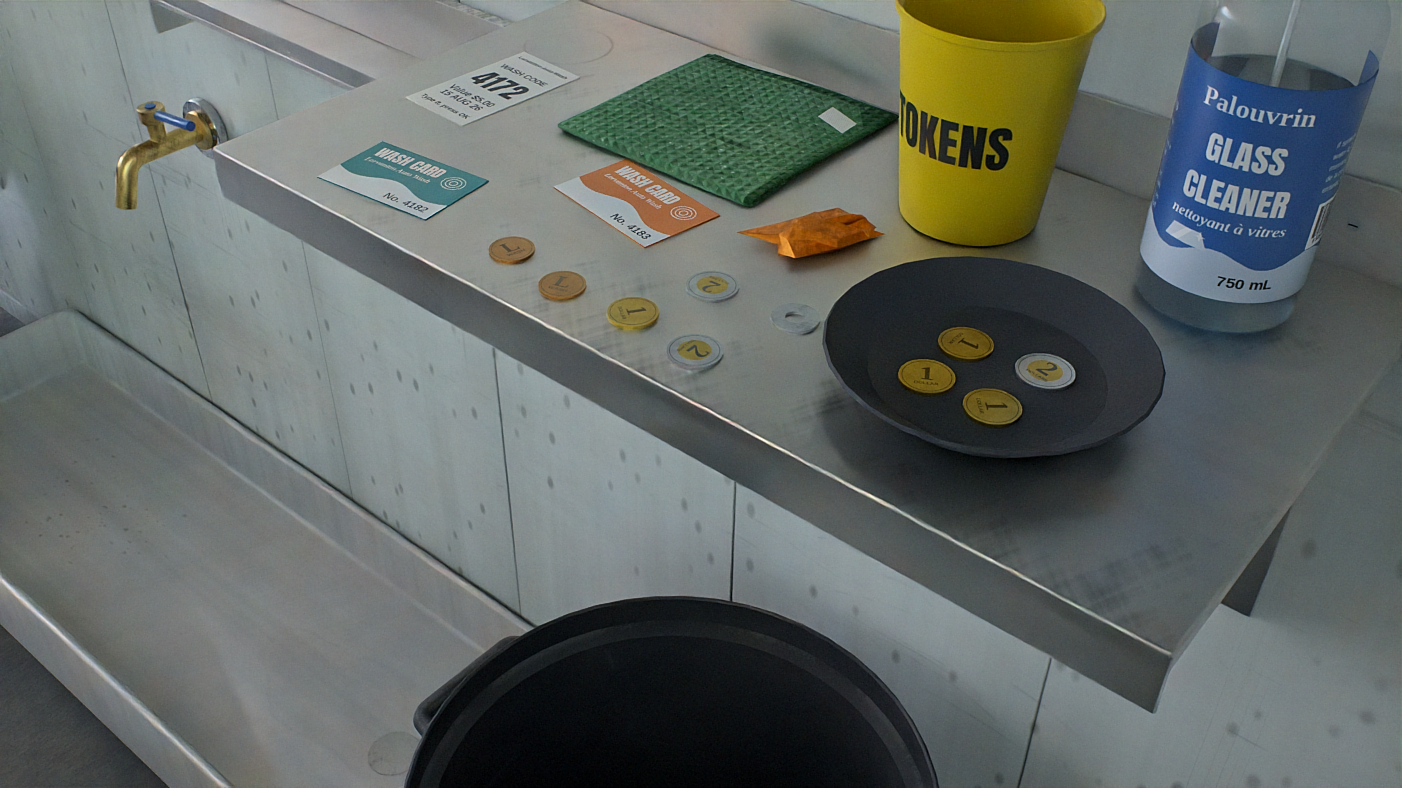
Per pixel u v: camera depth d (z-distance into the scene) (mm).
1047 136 698
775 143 819
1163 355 659
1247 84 597
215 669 1611
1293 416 622
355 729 1542
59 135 1784
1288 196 620
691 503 1233
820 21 874
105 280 1921
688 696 1178
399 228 749
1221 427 615
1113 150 780
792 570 1181
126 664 1616
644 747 1213
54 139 1802
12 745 1566
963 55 664
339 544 1772
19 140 1885
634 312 682
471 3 1106
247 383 1765
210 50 1419
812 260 725
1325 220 645
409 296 751
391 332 1449
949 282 682
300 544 1778
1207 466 594
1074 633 536
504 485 1446
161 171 1635
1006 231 732
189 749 1405
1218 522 565
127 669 1610
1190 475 589
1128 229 752
